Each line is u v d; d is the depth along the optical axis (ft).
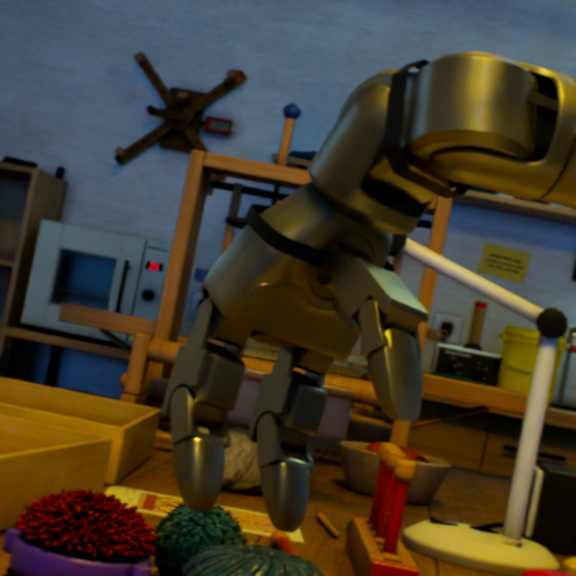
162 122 14.932
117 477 5.041
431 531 4.914
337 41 14.800
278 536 4.344
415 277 14.613
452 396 8.001
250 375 7.094
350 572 4.205
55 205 14.693
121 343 8.363
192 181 7.719
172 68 14.949
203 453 2.156
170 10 14.979
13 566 2.836
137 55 14.436
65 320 8.227
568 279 14.469
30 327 13.552
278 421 2.310
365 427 7.284
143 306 13.345
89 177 14.977
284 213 2.191
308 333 2.258
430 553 4.841
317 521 5.162
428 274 7.578
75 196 14.982
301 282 2.187
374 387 2.035
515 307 5.040
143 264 13.363
